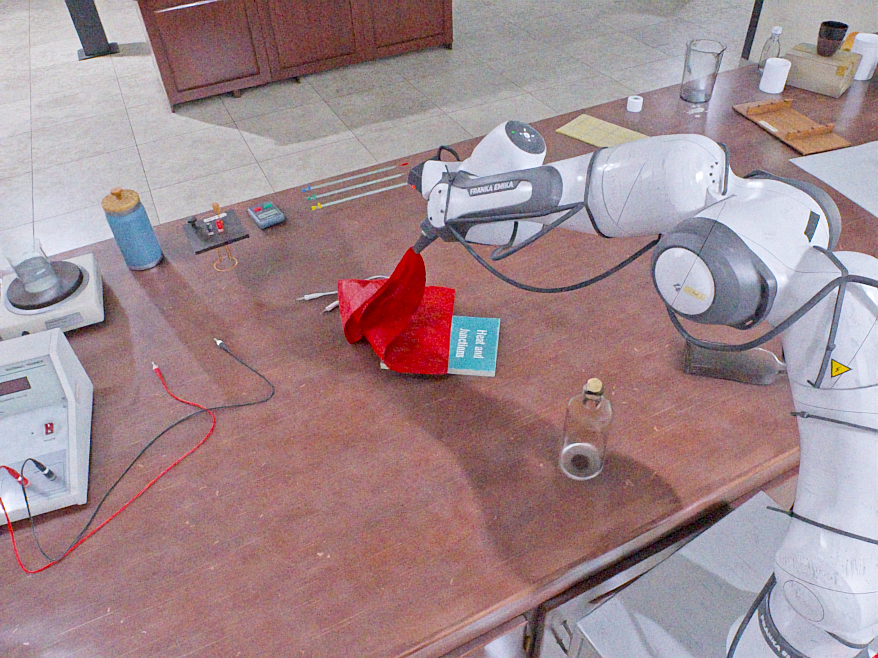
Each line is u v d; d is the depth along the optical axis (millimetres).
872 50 2094
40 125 4249
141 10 3833
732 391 1198
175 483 1101
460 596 939
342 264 1528
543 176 782
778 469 1174
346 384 1251
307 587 958
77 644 907
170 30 3966
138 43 5319
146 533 1033
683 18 5214
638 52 4717
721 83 2181
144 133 4083
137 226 1474
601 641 920
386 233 1613
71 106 4449
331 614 927
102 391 1263
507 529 1014
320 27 4354
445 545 999
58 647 905
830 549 603
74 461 1079
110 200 1453
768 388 1199
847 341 572
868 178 1712
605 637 924
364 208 1700
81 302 1362
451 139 3842
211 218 1475
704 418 1155
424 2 4563
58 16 5989
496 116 4040
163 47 4008
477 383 1239
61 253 1611
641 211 708
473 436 1148
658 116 2018
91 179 3683
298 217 1683
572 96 4209
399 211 1683
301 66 4456
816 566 604
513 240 920
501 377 1248
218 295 1464
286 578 969
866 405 580
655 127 1966
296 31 4301
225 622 924
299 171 3640
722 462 1086
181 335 1372
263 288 1475
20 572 990
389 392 1232
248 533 1027
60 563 999
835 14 3663
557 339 1317
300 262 1541
